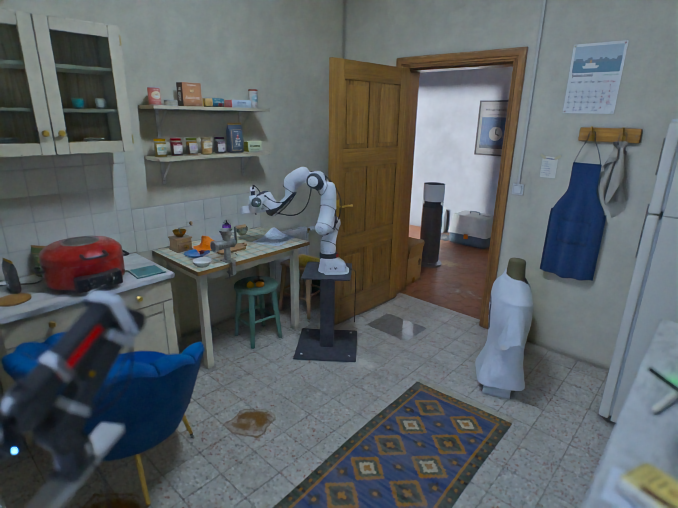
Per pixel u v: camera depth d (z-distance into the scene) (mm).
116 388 1597
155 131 2827
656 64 2450
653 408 1208
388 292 4000
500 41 2996
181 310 3269
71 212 2558
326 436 2317
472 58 3136
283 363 2990
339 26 3831
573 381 2840
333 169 3113
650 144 2549
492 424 2422
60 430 864
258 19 3212
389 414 2490
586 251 2843
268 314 3719
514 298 2429
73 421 888
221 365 2953
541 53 2839
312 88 3756
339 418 2456
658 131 2510
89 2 2397
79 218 2598
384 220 3704
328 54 3807
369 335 3393
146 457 2153
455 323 3615
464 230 5781
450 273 4773
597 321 2963
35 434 869
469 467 2121
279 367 2942
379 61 3701
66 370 843
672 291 2091
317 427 2383
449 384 2787
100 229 2702
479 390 2731
